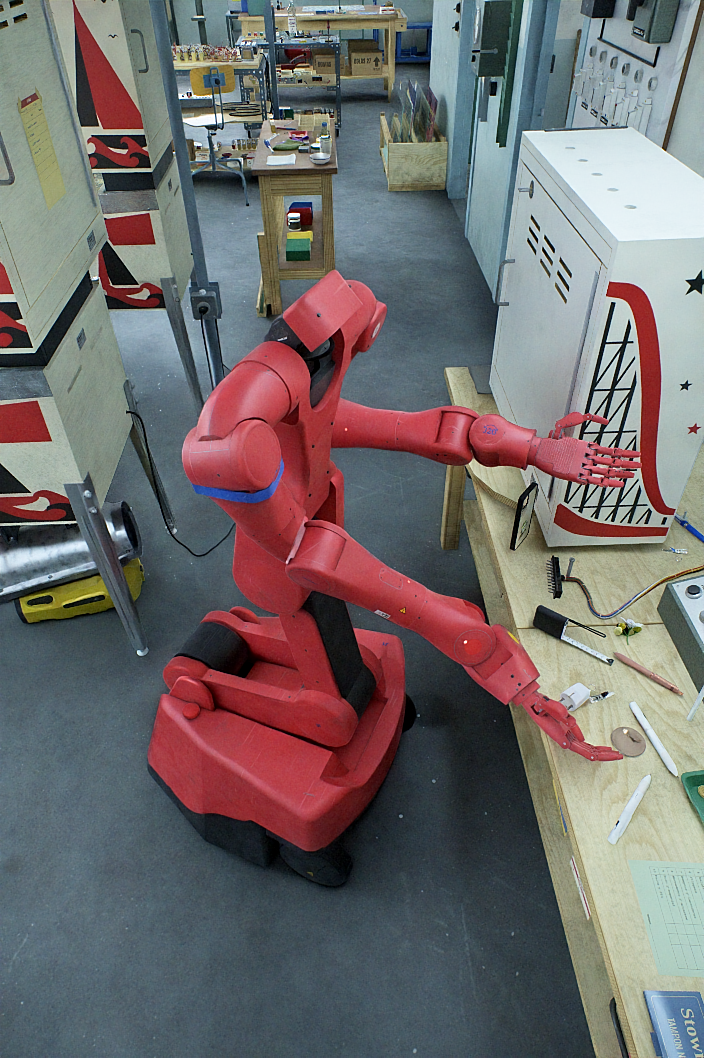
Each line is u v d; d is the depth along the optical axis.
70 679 2.239
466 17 5.098
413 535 2.731
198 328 4.121
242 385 0.946
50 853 1.830
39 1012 1.575
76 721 2.123
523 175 1.670
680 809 1.146
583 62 2.753
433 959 1.634
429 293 4.453
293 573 1.126
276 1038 1.529
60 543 2.238
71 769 2.005
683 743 1.235
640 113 2.119
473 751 2.027
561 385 1.432
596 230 1.224
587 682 1.332
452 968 1.621
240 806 1.634
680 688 1.320
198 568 2.609
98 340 2.053
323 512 1.380
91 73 2.402
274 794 1.539
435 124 6.382
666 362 1.275
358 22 8.174
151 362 3.815
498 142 4.065
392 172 5.941
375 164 6.677
